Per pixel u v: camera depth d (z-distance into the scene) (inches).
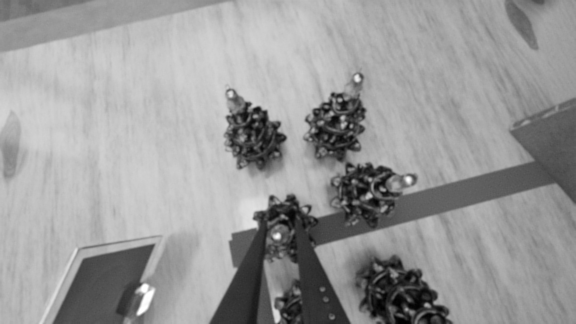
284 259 11.71
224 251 11.89
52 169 13.23
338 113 8.84
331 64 14.17
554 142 11.16
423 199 12.13
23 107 14.22
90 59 14.85
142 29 15.25
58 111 14.07
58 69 14.76
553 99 13.17
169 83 14.25
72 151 13.44
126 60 14.74
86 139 13.59
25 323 11.44
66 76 14.62
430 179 12.37
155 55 14.75
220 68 14.37
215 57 14.57
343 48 14.40
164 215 12.42
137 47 14.94
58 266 12.00
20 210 12.75
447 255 11.49
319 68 14.14
